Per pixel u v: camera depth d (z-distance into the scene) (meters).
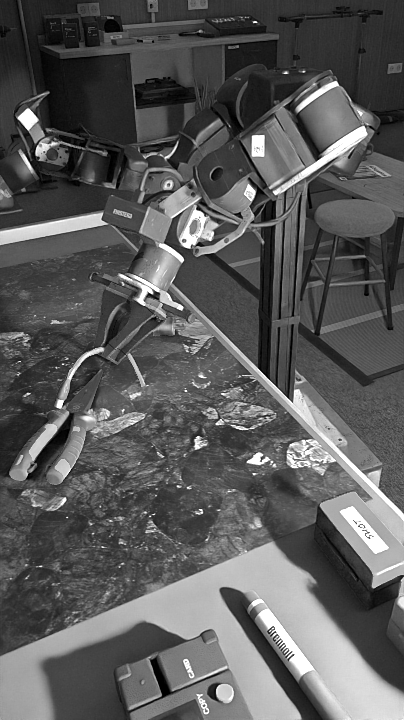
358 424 2.158
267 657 0.515
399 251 2.884
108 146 1.065
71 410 0.778
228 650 0.521
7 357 0.918
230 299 2.973
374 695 0.486
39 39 4.454
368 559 0.534
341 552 0.566
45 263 1.202
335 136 0.675
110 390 0.840
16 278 1.148
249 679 0.500
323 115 0.672
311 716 0.474
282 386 1.301
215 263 3.327
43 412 0.803
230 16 4.775
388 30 5.701
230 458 0.720
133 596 0.567
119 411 0.800
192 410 0.798
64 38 4.173
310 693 0.475
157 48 4.286
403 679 0.496
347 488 0.674
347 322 2.747
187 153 1.139
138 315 0.741
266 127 0.687
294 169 0.692
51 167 1.031
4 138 4.707
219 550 0.608
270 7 5.111
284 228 1.102
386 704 0.480
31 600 0.566
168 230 0.756
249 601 0.543
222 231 3.701
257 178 0.710
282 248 1.130
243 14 5.041
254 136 0.695
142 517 0.647
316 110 0.673
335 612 0.549
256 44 4.604
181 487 0.682
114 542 0.620
